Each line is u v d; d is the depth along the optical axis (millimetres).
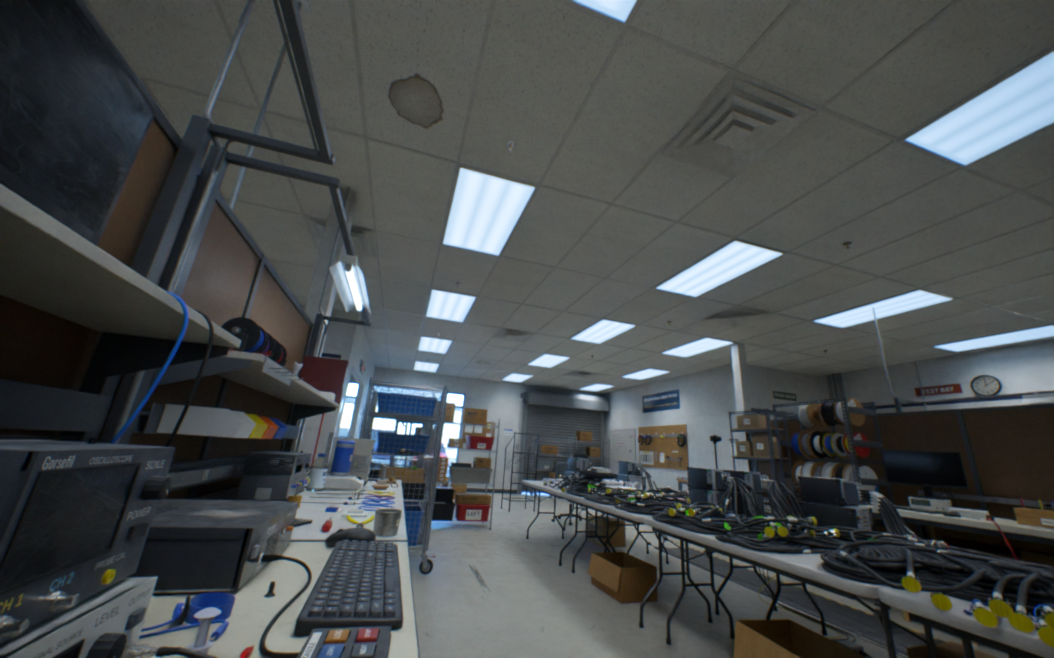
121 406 954
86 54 593
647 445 9797
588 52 1940
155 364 895
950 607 1263
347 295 2122
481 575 3682
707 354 7188
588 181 2855
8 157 508
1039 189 2638
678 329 5931
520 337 6814
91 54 601
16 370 729
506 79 2111
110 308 698
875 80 1982
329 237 2987
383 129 2505
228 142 1121
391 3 1782
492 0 1739
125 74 672
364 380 8520
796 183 2734
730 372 7726
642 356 7638
